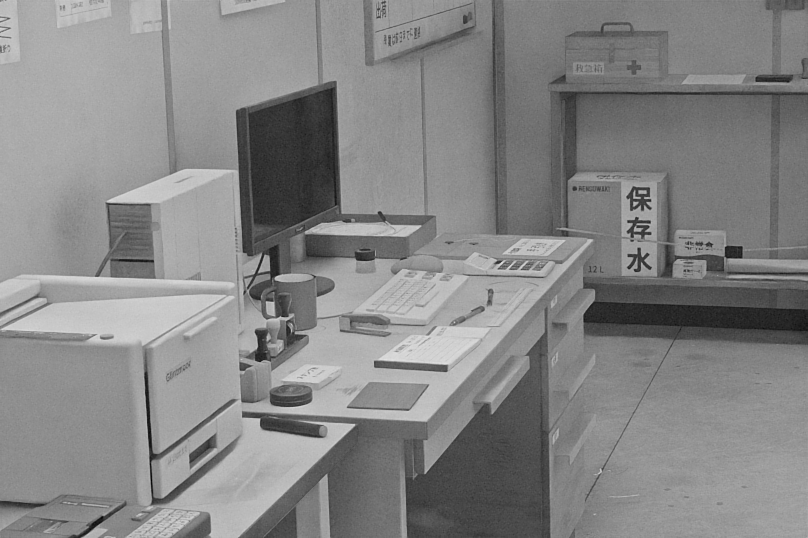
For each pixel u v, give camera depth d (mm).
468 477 3759
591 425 3970
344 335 3227
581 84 5676
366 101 4680
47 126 2993
